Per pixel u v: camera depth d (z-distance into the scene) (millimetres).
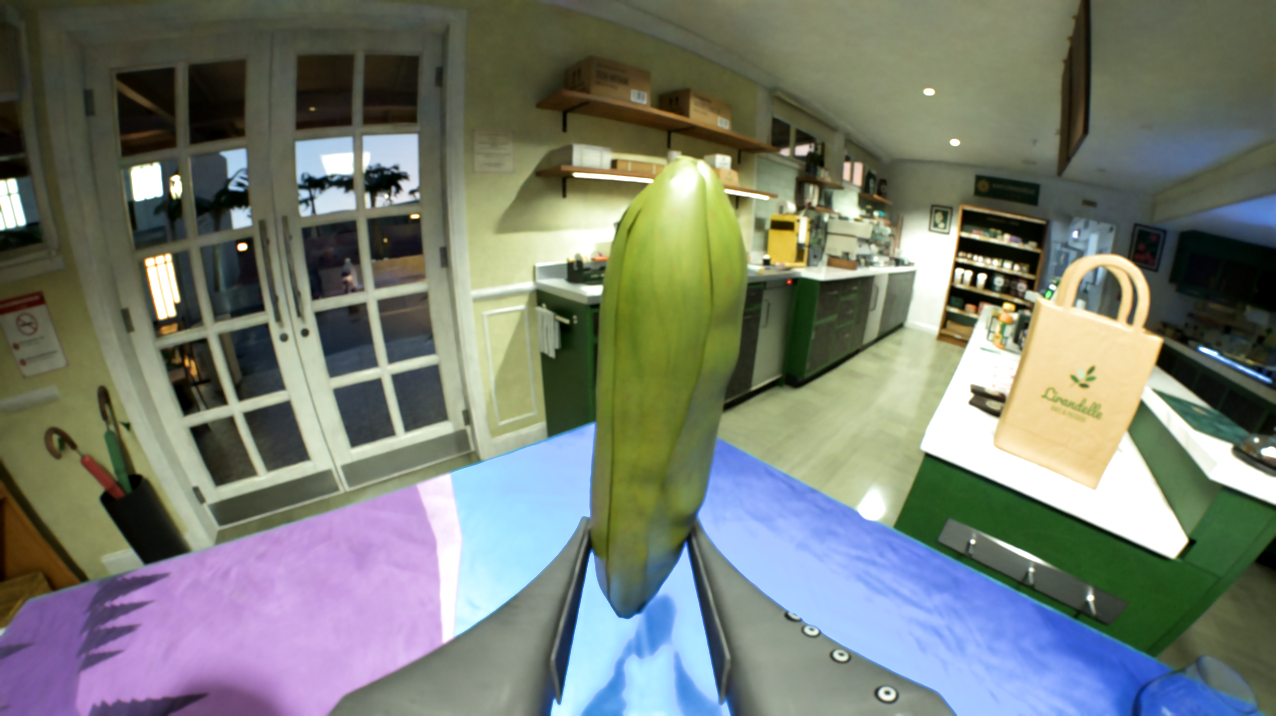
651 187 75
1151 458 370
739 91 2352
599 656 345
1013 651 269
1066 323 378
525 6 1333
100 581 225
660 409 84
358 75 1112
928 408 2585
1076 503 363
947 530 556
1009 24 947
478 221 1602
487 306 1761
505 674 59
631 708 291
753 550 489
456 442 1954
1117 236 2456
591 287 1687
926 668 288
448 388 1845
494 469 648
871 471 1898
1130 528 288
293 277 1184
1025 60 1151
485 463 663
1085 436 368
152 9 442
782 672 58
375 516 505
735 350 85
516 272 1804
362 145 1245
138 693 149
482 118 1443
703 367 80
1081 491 362
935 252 4434
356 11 921
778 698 52
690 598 419
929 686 267
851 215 4076
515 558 468
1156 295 2177
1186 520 232
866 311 3489
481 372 1840
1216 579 177
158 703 153
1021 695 219
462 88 1322
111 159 570
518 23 1352
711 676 322
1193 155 1012
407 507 535
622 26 1663
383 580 400
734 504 581
